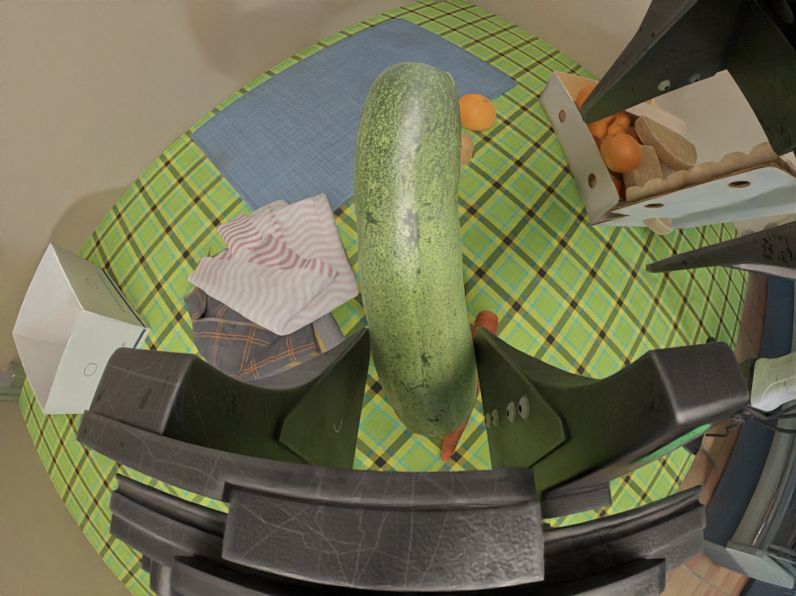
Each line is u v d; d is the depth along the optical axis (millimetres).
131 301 351
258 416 52
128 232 373
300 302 319
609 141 316
